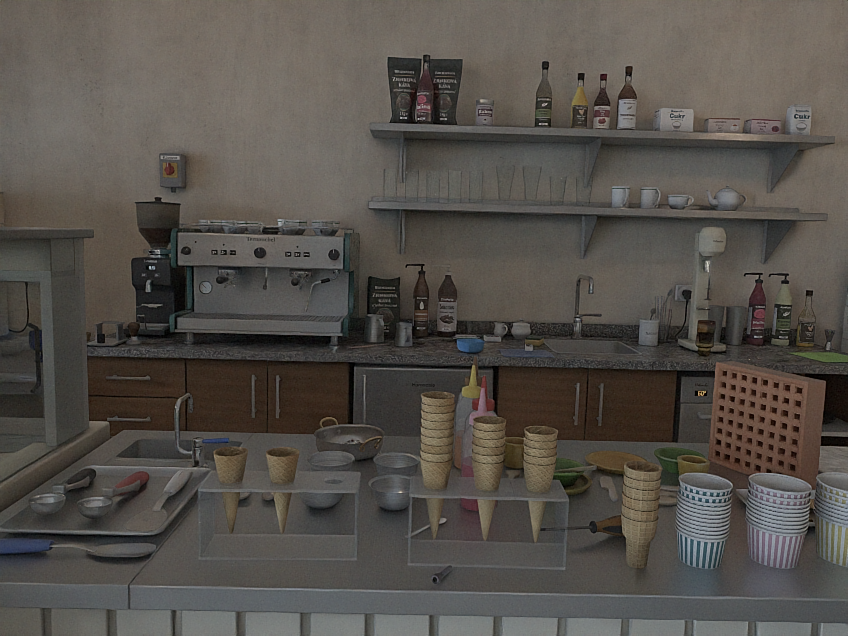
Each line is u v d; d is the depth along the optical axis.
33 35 3.214
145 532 1.066
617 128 3.162
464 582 0.970
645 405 2.836
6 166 3.282
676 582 0.987
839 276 3.386
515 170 3.310
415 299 3.220
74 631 0.974
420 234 3.341
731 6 3.232
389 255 3.351
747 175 3.324
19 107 3.252
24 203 3.303
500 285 3.373
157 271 3.059
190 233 2.801
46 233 1.343
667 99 3.279
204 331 2.811
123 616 0.972
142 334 2.998
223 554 1.034
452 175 3.309
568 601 0.948
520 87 3.265
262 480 1.341
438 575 0.964
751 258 3.371
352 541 1.089
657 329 3.152
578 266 3.367
